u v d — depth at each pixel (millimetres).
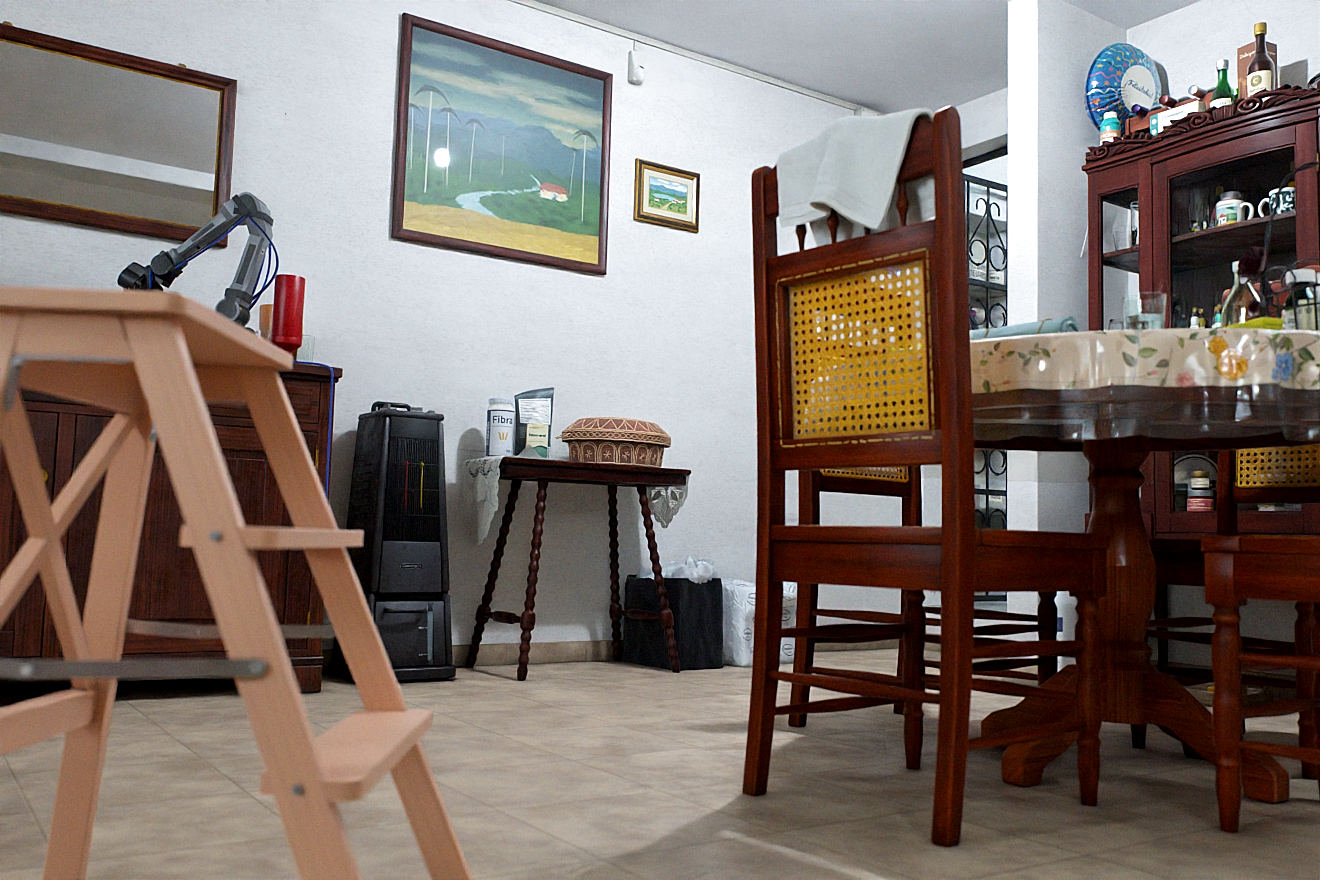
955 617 1660
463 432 3727
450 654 3318
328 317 3495
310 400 3013
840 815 1795
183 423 1007
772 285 1981
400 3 3684
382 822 1673
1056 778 2134
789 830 1692
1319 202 3079
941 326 1703
